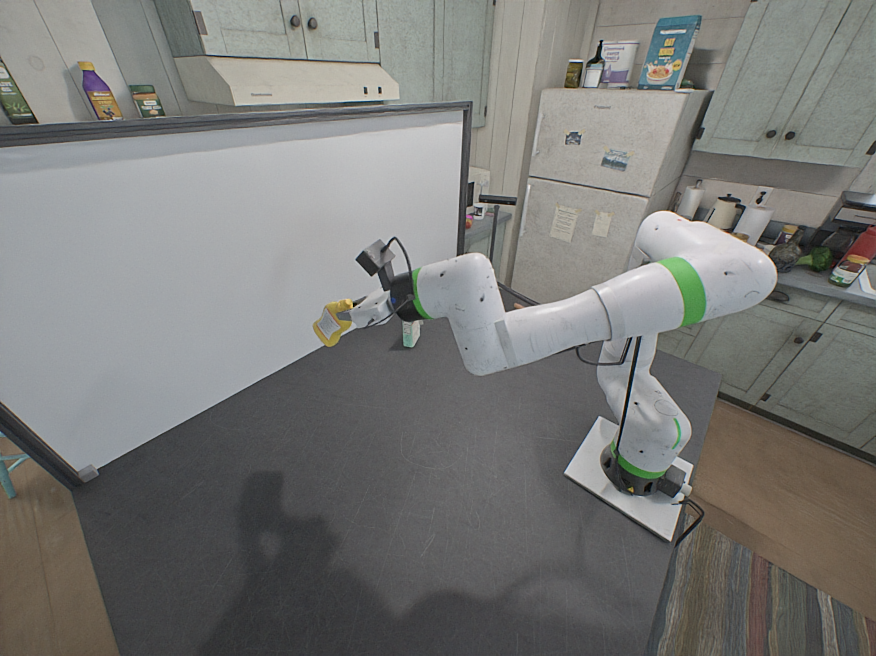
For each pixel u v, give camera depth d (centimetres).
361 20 147.1
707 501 172.5
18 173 65.2
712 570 147.6
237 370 115.6
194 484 91.9
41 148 66.0
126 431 97.2
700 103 186.4
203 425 107.4
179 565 76.7
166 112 135.9
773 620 134.1
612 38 224.4
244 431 105.8
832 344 174.8
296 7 127.4
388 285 68.4
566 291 242.5
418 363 131.7
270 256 108.6
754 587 142.8
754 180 209.6
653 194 189.2
